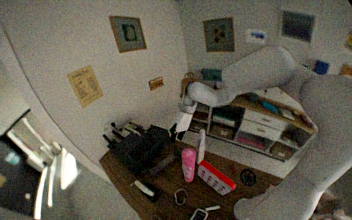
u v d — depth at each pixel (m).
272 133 0.906
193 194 0.435
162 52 0.956
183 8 0.687
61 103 0.372
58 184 1.409
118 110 0.806
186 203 0.406
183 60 1.366
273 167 0.998
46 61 0.176
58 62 0.246
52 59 0.203
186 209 0.382
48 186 1.313
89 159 0.649
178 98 1.609
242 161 1.313
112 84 0.667
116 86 0.705
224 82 0.183
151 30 0.682
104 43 0.437
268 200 0.100
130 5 0.348
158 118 1.335
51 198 1.032
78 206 1.039
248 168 0.448
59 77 0.297
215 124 1.654
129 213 1.034
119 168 0.645
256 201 0.198
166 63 1.089
